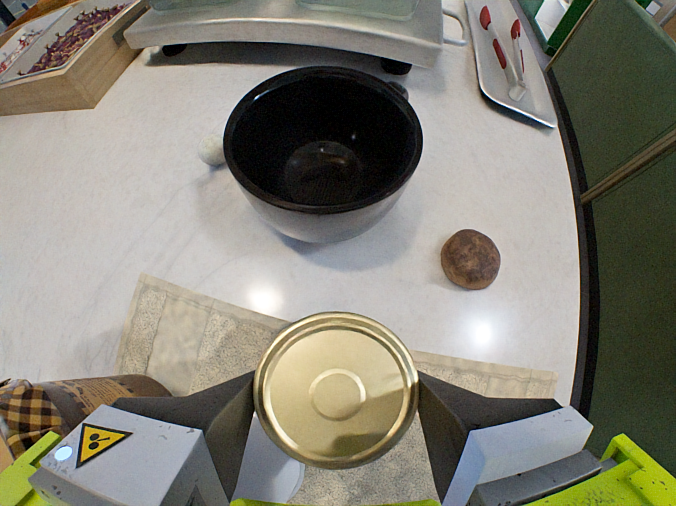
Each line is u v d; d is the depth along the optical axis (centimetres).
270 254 20.1
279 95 16.2
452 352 18.2
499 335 18.6
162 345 17.4
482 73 25.4
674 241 57.2
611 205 94.1
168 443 5.2
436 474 7.4
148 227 20.5
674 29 161.6
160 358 17.1
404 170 13.4
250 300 19.1
